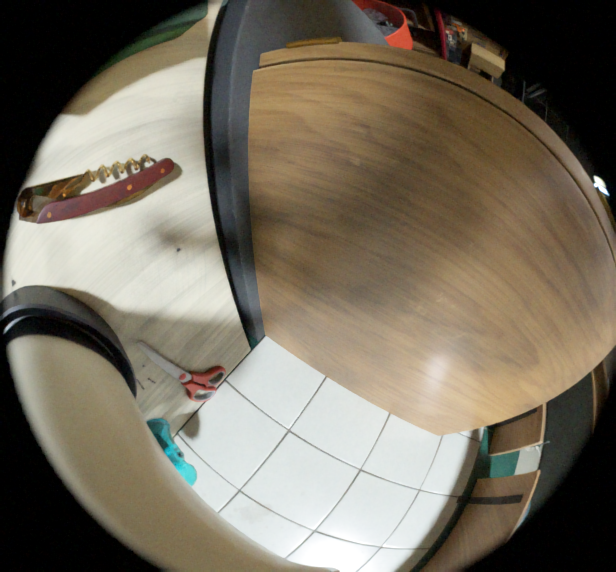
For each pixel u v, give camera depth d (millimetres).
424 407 233
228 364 307
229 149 119
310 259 180
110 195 54
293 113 94
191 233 136
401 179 93
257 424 278
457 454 241
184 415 237
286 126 104
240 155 131
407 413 274
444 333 141
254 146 128
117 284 90
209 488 179
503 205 62
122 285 95
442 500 170
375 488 213
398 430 290
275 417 291
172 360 177
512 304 87
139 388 136
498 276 87
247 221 190
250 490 195
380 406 311
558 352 61
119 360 94
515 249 70
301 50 53
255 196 166
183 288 156
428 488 199
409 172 88
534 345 82
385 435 283
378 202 112
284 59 61
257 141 123
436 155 72
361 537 137
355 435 283
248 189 165
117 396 59
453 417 207
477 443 248
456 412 196
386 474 231
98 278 73
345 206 127
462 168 67
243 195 164
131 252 93
